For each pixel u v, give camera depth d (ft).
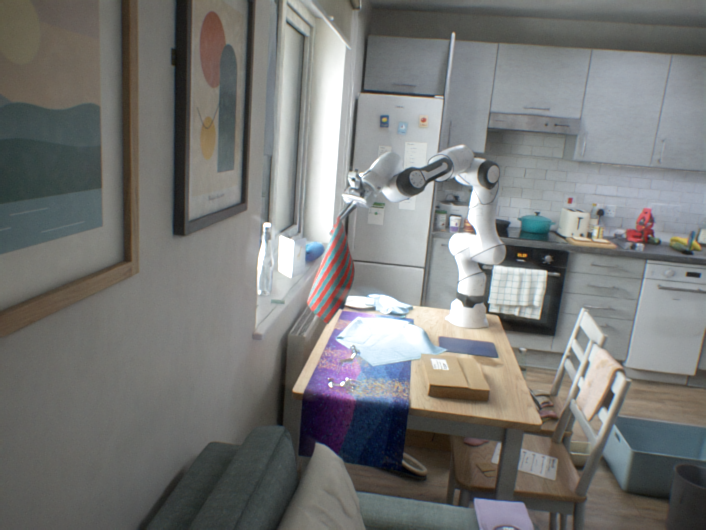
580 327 8.042
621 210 13.904
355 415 5.558
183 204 3.676
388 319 8.050
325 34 10.176
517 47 12.435
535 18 13.252
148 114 3.230
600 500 8.420
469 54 12.591
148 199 3.340
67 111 2.434
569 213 13.033
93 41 2.566
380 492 8.185
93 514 3.096
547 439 7.041
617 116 12.479
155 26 3.202
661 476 8.521
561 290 12.504
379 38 12.758
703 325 12.373
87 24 2.508
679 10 11.502
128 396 3.354
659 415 11.348
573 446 9.564
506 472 5.677
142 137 3.189
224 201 4.539
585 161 12.972
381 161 6.770
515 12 12.838
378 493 8.158
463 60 12.633
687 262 12.051
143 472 3.672
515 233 13.175
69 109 2.446
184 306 4.056
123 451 3.365
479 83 12.694
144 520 3.767
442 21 13.522
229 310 5.103
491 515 4.607
